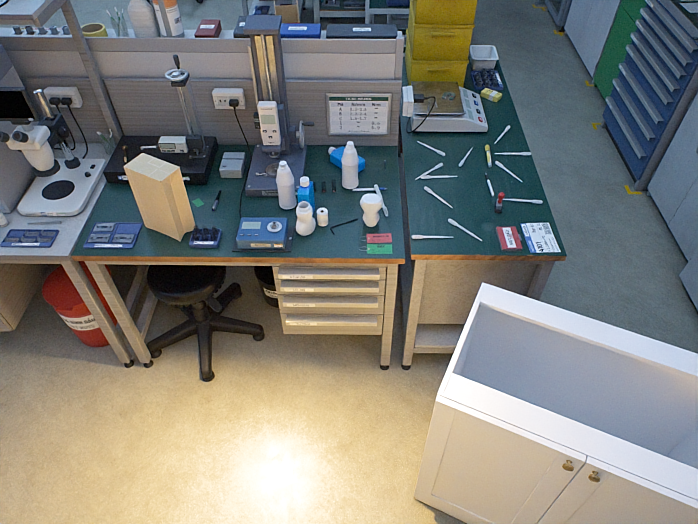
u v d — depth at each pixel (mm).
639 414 1845
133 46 2041
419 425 2280
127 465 2167
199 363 2488
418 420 2295
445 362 2490
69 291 2319
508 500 1694
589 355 1753
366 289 1981
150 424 2285
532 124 3819
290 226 1974
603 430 1995
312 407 2337
